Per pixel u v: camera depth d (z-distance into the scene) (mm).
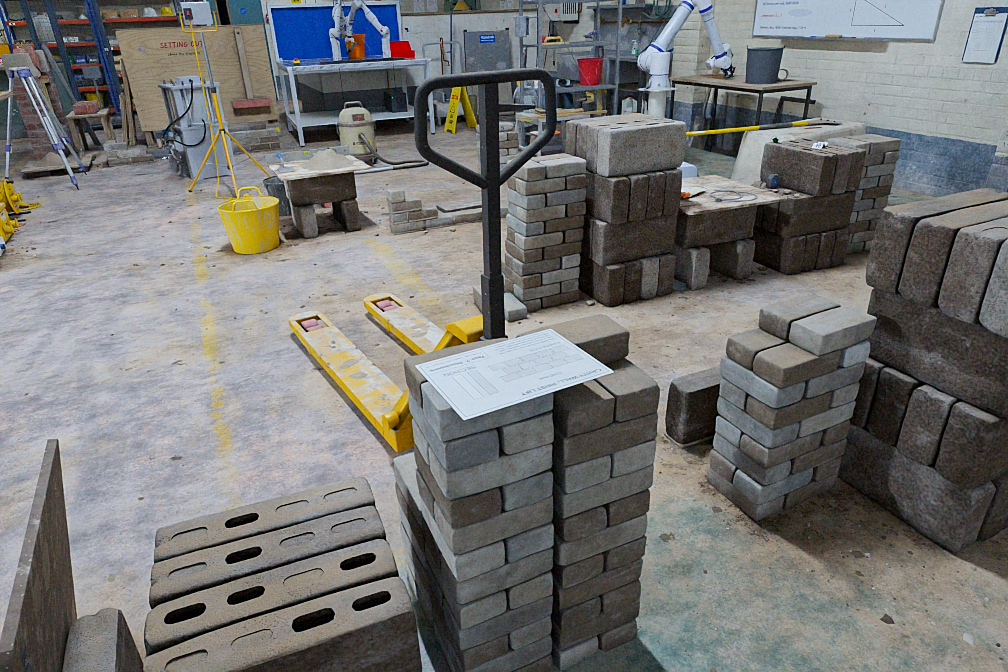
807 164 3473
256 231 4187
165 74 7908
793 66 5851
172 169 6804
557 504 1306
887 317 1815
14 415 2579
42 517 1174
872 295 1844
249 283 3789
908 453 1815
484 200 1770
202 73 8062
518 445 1168
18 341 3187
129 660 1422
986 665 1487
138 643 1611
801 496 1966
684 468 2152
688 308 3285
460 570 1236
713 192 3539
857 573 1736
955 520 1749
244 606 1165
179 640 1114
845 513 1940
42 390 2749
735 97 6546
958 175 4768
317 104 9424
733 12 6340
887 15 4978
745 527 1902
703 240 3455
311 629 1117
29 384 2799
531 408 1150
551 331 1320
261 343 3082
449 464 1120
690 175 4409
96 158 7504
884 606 1640
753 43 6201
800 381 1734
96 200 5703
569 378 1150
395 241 4406
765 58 5338
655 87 5546
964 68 4580
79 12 10530
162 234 4723
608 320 1361
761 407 1783
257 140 7539
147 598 1737
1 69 8466
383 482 2137
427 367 1202
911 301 1715
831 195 3524
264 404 2593
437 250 4211
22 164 7317
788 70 5908
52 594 1245
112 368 2905
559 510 1304
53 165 6743
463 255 4108
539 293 3284
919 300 1694
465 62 9205
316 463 2239
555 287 3311
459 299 3480
